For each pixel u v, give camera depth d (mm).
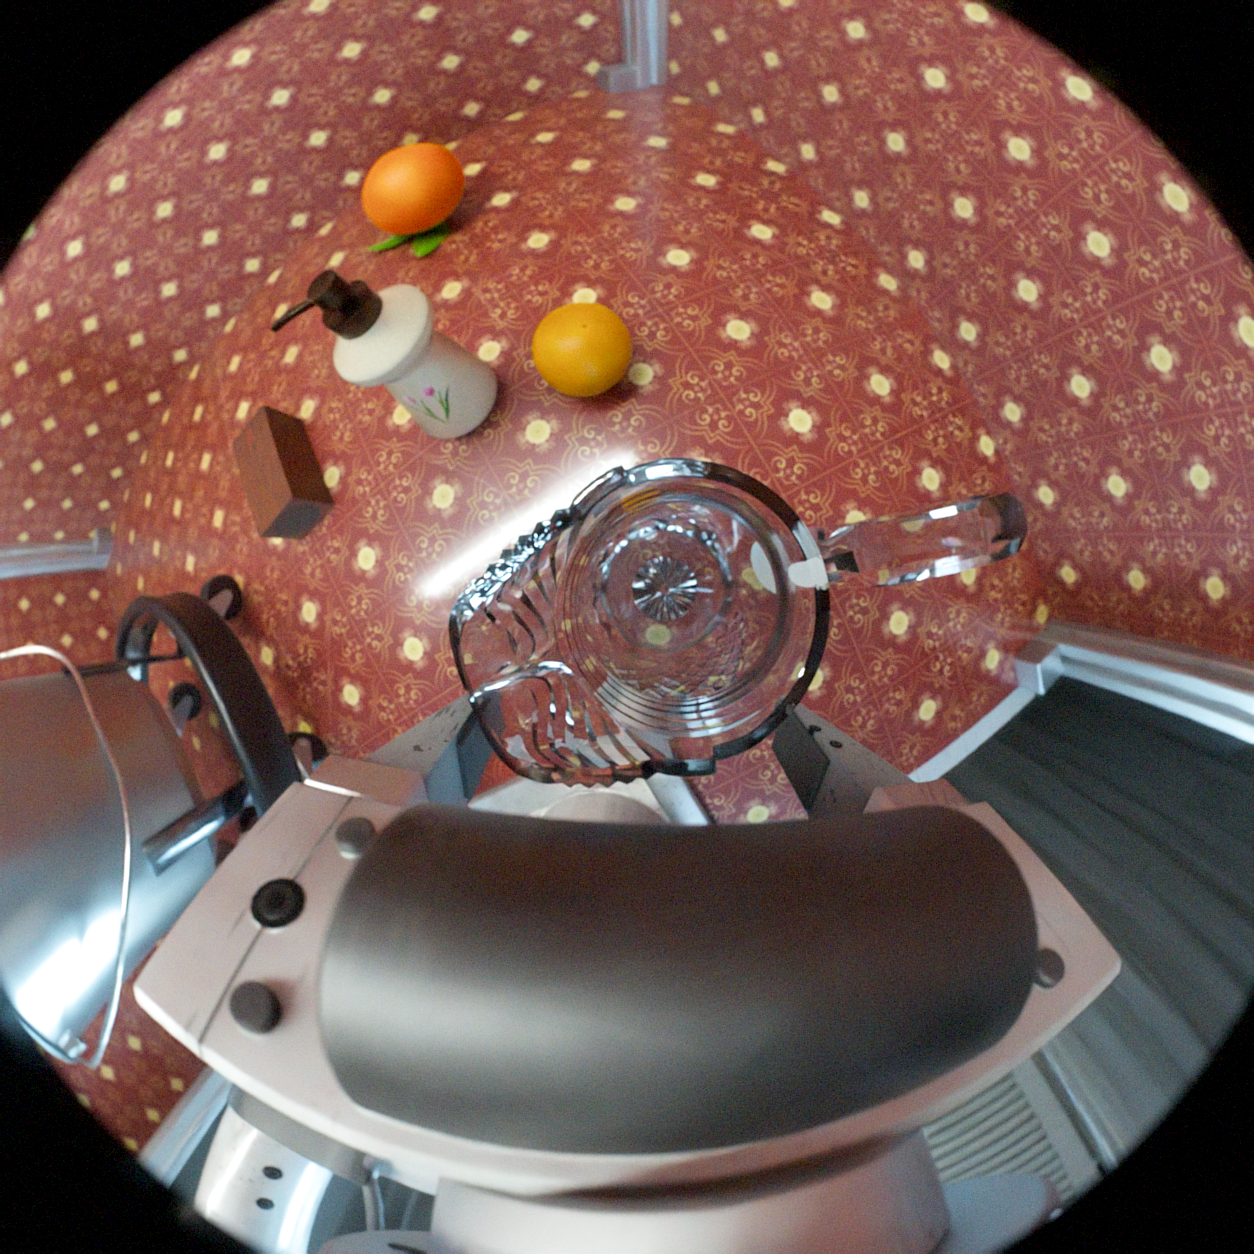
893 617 292
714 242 249
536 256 257
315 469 285
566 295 264
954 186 113
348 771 64
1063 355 140
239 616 319
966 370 245
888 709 304
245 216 149
